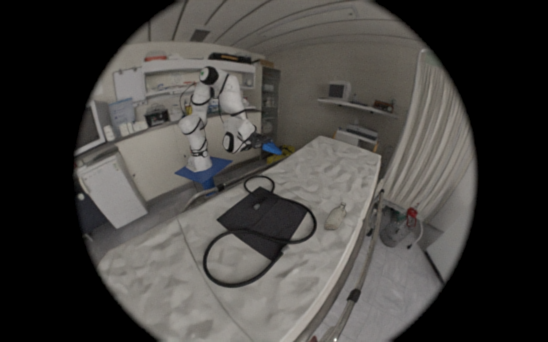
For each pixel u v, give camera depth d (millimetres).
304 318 196
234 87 505
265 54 1824
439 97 408
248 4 520
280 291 258
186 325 143
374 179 641
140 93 864
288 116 2205
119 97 681
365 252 913
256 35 1116
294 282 280
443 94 368
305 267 317
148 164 1041
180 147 1277
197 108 613
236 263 319
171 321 136
